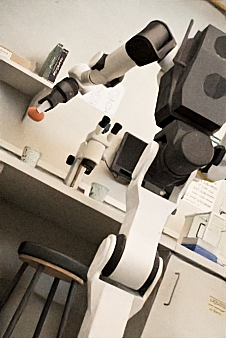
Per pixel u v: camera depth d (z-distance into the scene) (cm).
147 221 185.0
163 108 194.4
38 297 272.5
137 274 178.1
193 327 233.9
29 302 270.5
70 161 271.3
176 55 195.6
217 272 240.4
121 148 291.5
